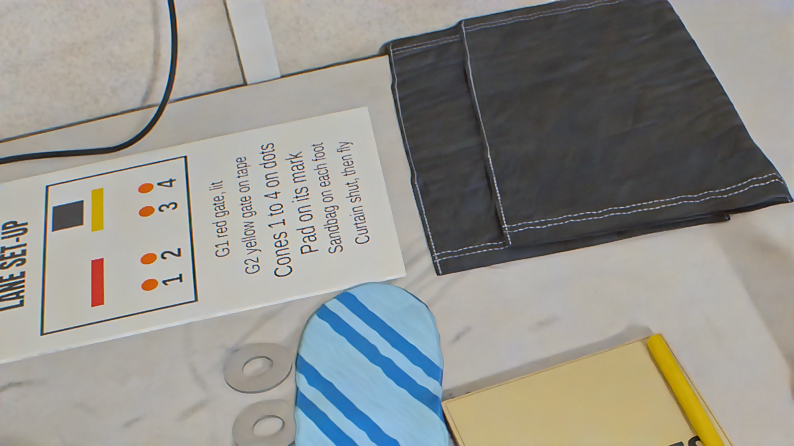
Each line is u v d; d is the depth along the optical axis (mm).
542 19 875
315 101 838
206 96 849
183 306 723
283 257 744
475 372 684
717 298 710
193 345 706
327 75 856
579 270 728
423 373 681
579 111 810
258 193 780
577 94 821
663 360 662
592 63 841
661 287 717
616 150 784
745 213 751
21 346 710
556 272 728
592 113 808
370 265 736
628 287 718
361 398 673
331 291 726
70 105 852
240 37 841
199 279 736
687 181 764
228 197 779
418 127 811
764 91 822
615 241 741
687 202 752
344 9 861
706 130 788
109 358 704
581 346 692
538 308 711
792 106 811
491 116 811
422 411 661
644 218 745
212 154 806
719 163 769
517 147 791
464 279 728
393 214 765
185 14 834
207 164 800
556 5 888
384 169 791
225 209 773
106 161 808
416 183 778
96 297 731
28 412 682
